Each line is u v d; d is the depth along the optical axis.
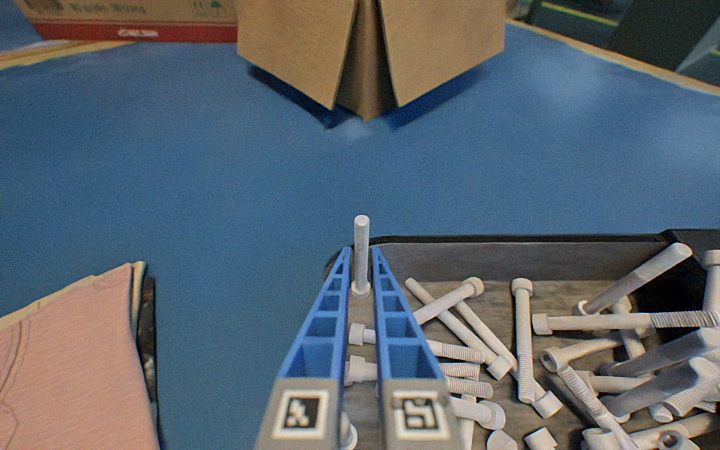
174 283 0.279
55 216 0.330
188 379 0.227
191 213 0.333
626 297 0.246
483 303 0.259
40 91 0.505
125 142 0.416
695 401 0.157
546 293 0.265
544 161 0.393
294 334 0.249
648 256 0.240
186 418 0.212
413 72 0.395
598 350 0.224
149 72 0.551
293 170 0.380
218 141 0.418
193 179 0.369
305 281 0.280
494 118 0.458
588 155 0.402
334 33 0.363
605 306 0.228
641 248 0.231
